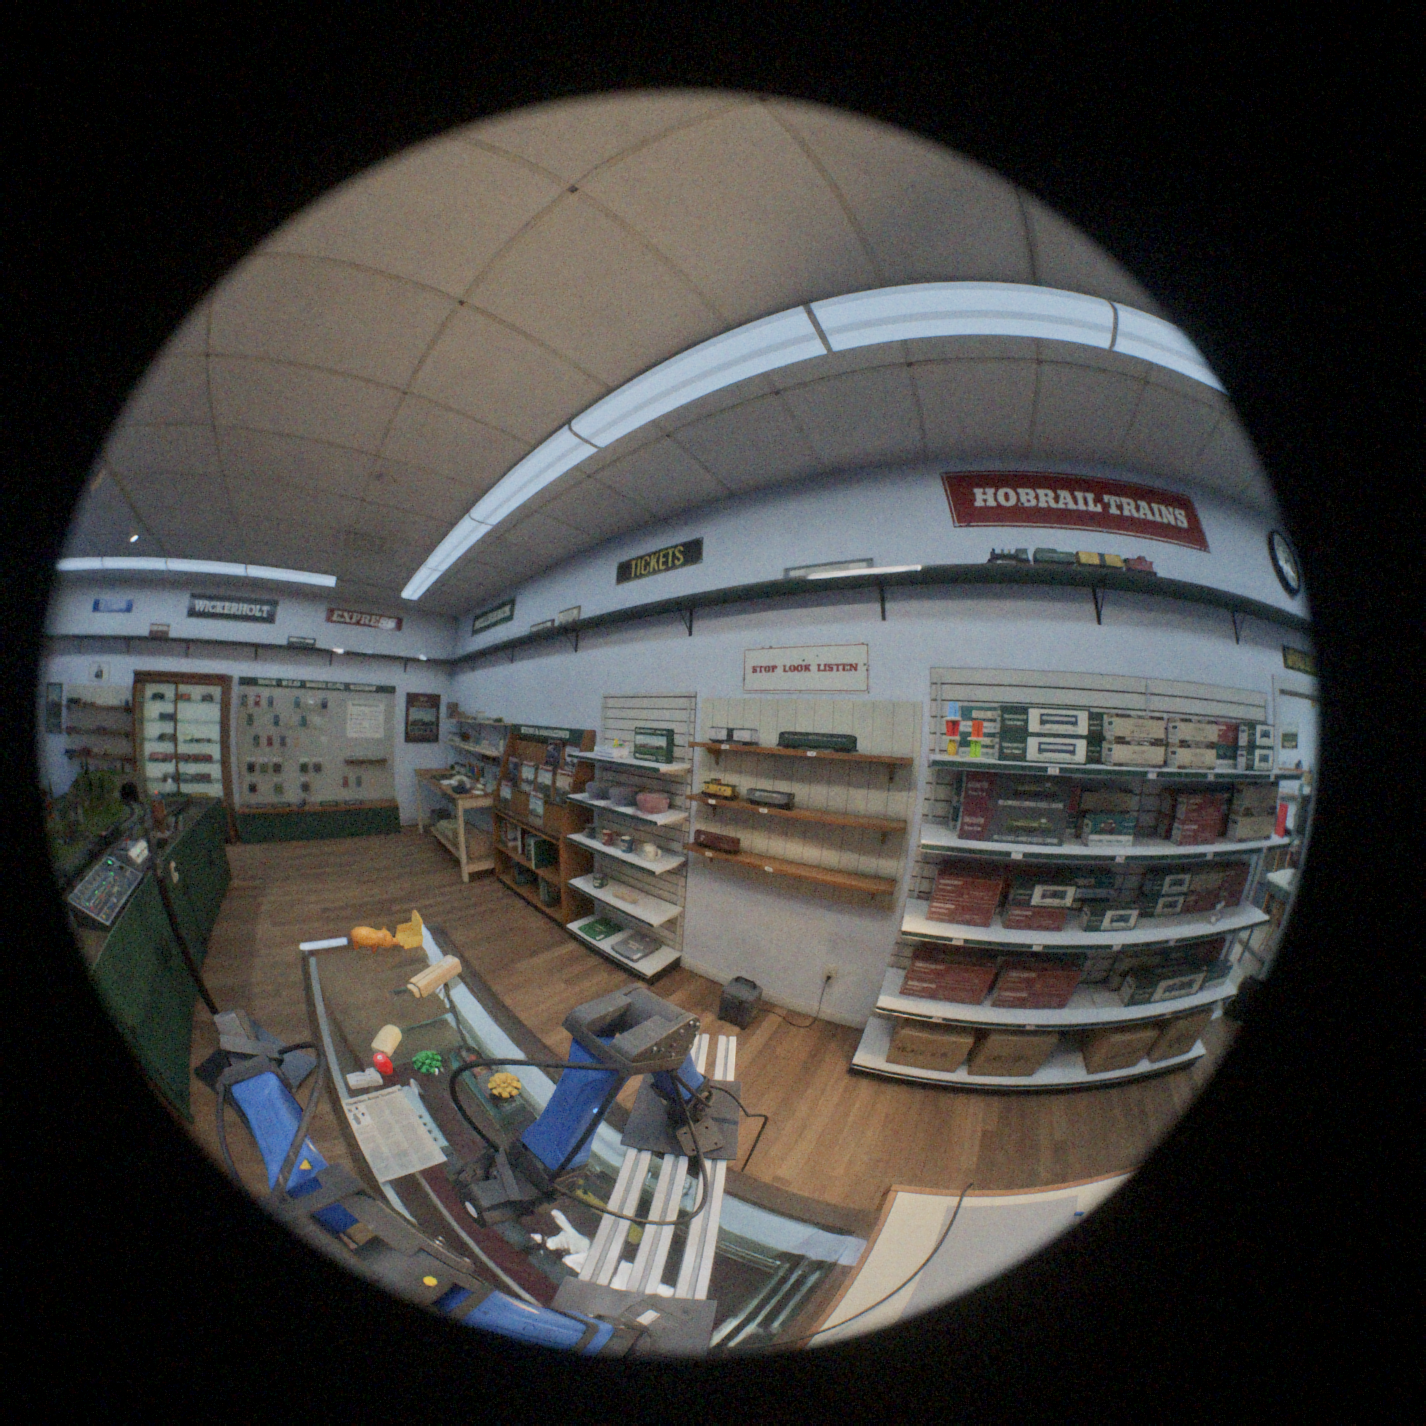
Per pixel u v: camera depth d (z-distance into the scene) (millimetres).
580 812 2642
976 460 1153
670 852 2278
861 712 1616
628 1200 210
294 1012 788
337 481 1330
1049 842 874
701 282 597
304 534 1752
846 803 1644
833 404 1141
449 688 4889
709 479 1897
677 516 2331
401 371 760
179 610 1315
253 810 2278
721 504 2114
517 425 1340
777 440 1475
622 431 1401
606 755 2326
